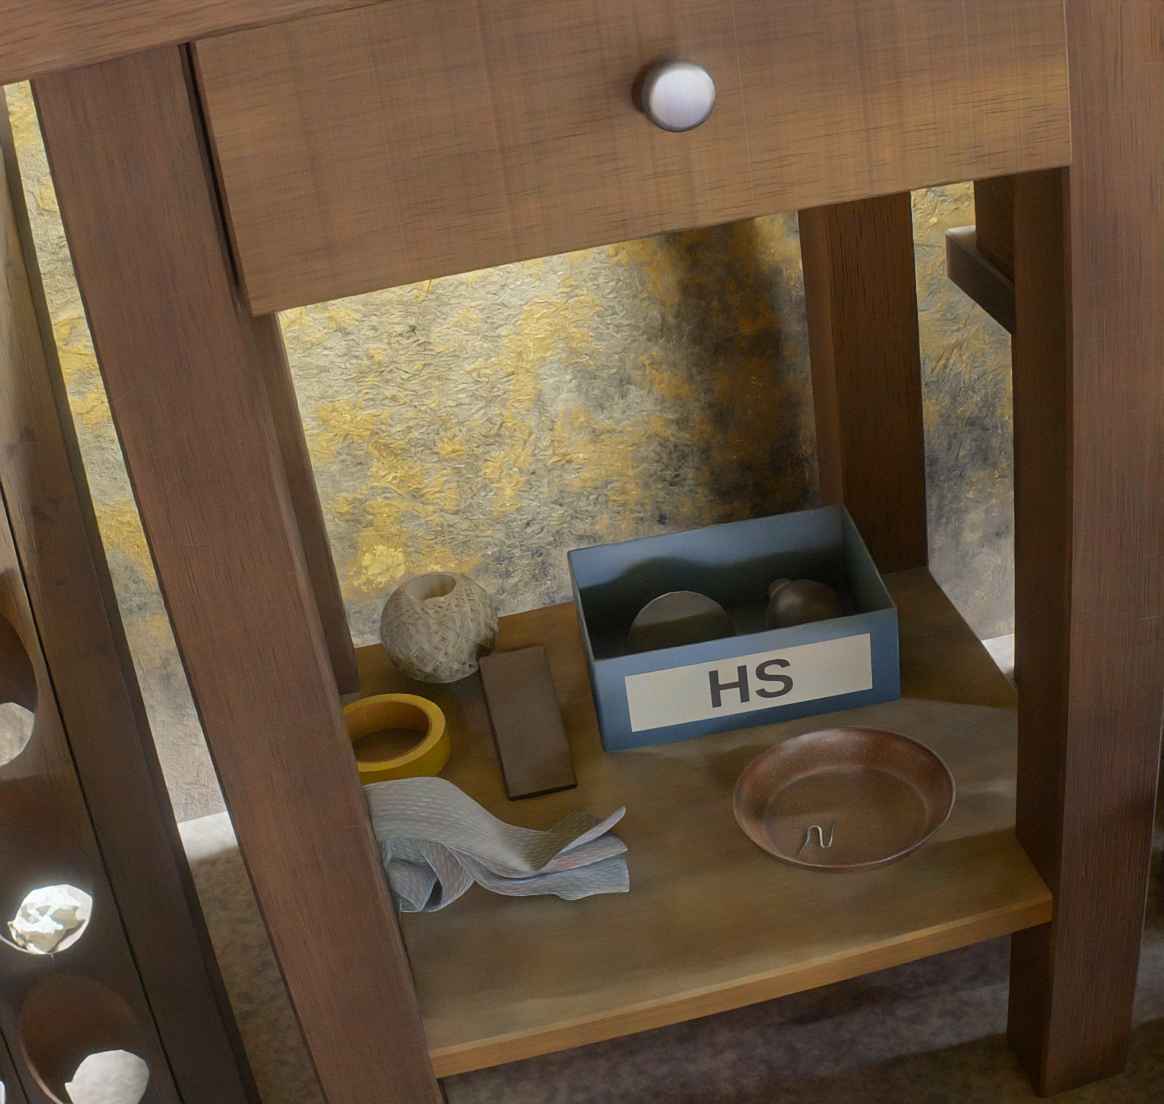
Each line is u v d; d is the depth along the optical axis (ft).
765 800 3.864
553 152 2.456
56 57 2.181
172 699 5.007
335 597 4.343
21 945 4.726
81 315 4.409
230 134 2.347
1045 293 2.898
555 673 4.444
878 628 4.038
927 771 3.828
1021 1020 3.846
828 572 4.557
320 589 4.323
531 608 5.098
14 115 4.115
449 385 4.718
